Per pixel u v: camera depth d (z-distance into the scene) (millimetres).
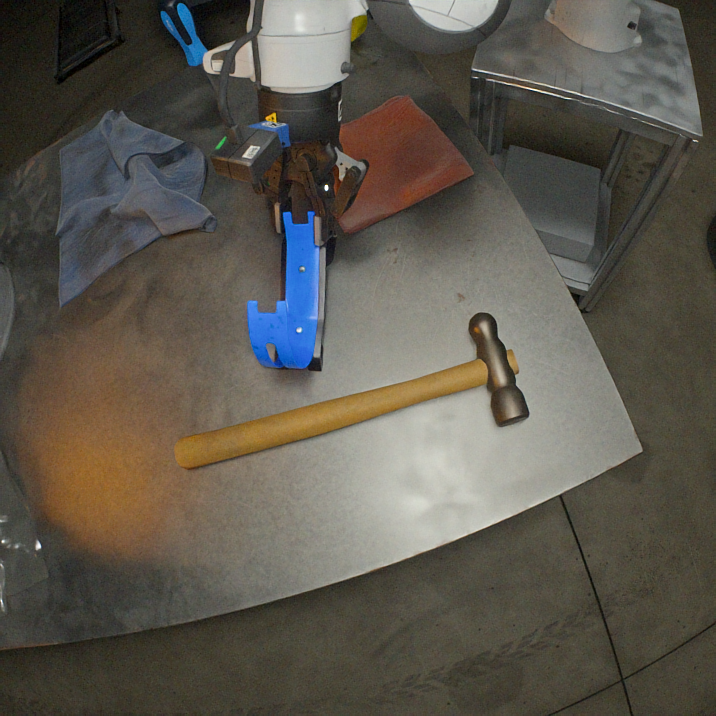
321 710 1160
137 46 2115
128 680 1250
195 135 670
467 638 1169
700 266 1346
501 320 522
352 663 1194
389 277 555
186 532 508
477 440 491
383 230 573
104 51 2172
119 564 508
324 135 415
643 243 1400
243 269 588
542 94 693
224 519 506
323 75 364
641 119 643
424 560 1252
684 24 1668
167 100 709
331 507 494
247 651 1241
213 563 494
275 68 355
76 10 2248
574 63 677
